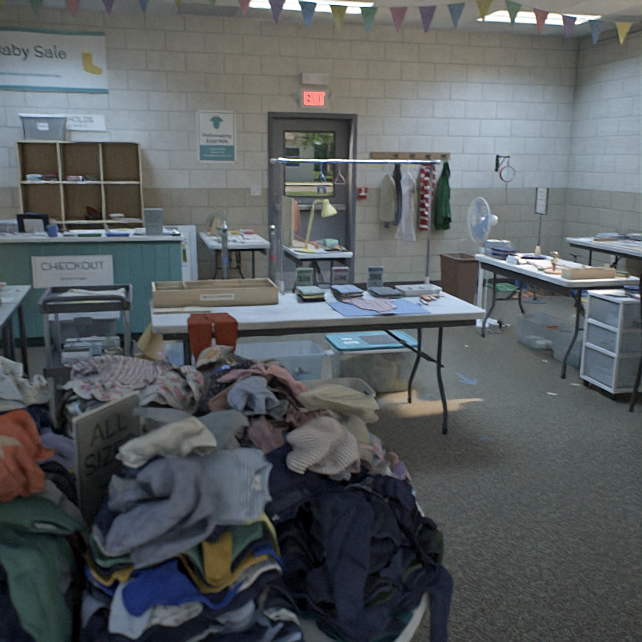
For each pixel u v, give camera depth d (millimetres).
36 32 7501
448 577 1477
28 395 1957
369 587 1323
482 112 8850
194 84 7987
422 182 8795
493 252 6363
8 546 1226
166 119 7993
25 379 2040
